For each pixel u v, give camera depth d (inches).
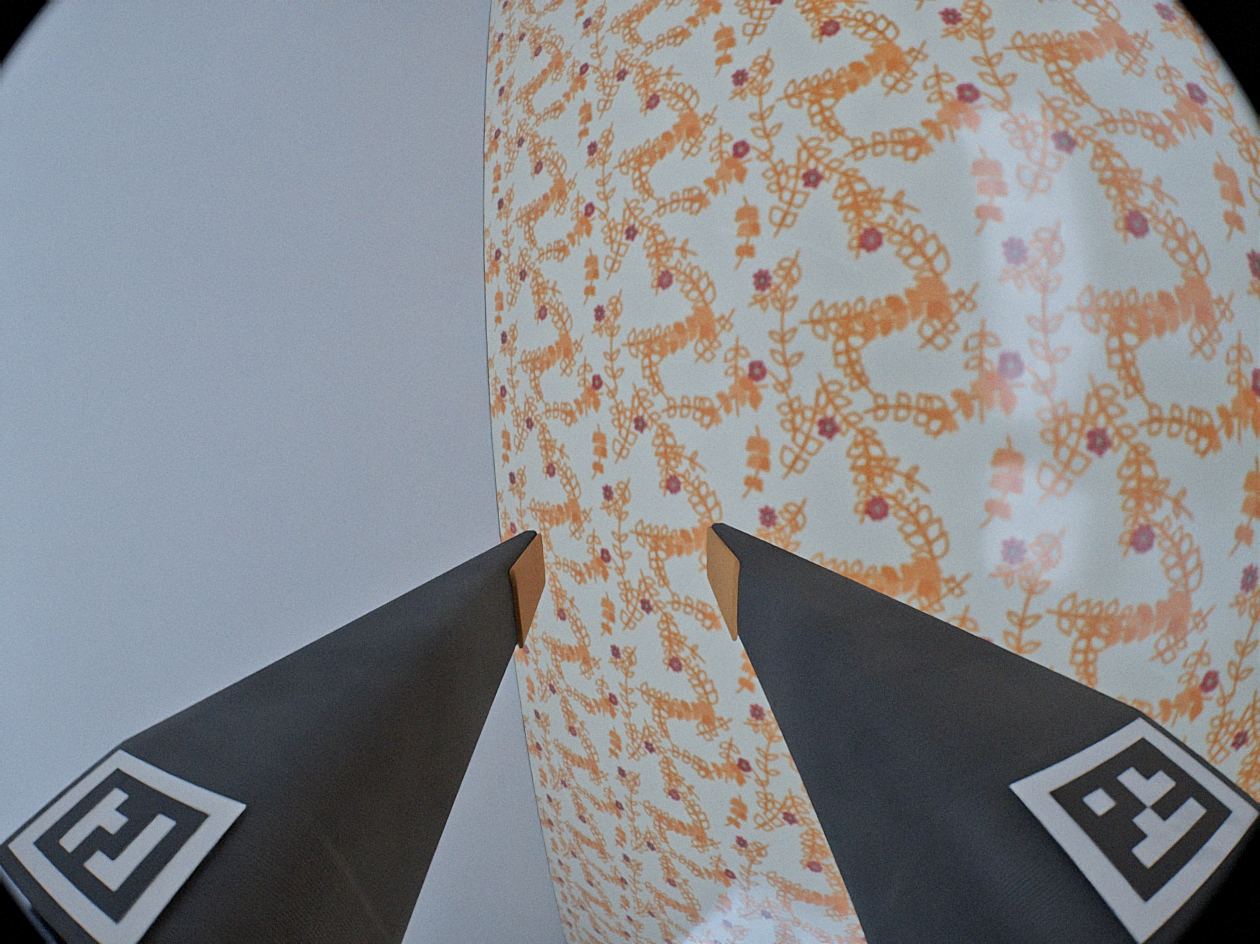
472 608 2.87
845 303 8.61
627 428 13.39
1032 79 4.76
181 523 11.14
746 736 11.68
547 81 13.77
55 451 8.01
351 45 12.31
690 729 13.14
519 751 20.57
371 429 15.38
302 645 13.94
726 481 11.28
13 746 5.46
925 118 6.56
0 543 6.41
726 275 10.44
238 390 12.18
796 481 9.98
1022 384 6.46
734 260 10.23
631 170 11.89
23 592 6.99
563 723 18.14
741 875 12.25
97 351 8.78
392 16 12.99
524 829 20.97
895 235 7.62
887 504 8.58
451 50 15.10
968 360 7.11
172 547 10.94
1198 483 4.12
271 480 13.14
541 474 16.64
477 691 2.65
